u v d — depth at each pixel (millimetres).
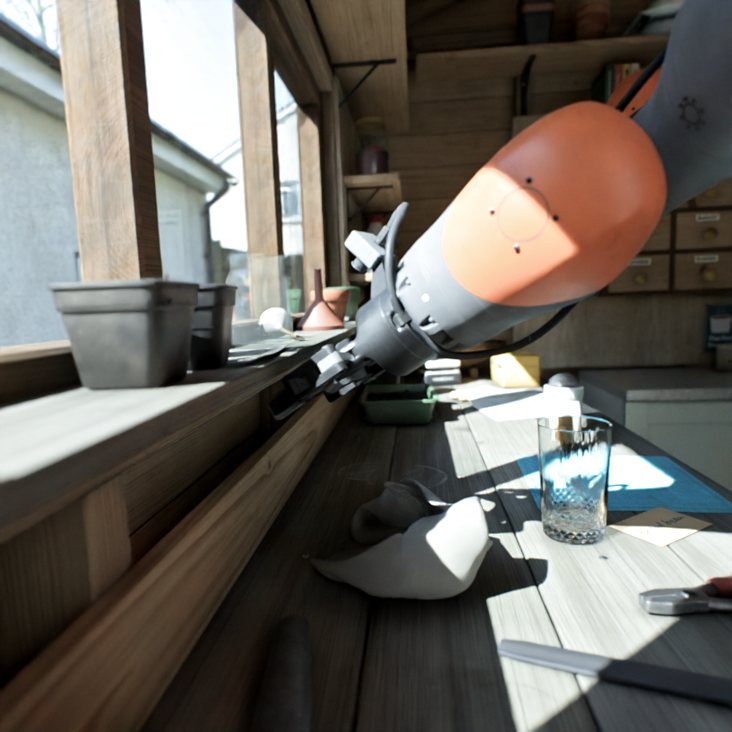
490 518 656
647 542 578
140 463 528
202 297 407
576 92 2018
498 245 385
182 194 4871
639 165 345
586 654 393
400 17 1191
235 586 519
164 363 335
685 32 347
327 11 1155
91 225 467
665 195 360
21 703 245
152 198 487
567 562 541
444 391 1572
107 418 247
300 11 1020
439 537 460
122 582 351
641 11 1772
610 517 646
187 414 290
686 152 400
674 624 434
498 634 430
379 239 497
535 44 1815
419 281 431
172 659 390
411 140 2092
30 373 326
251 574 541
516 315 422
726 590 462
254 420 899
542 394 1406
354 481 811
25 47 2624
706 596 448
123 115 453
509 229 378
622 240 361
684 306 1994
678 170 417
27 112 2927
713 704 349
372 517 614
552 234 365
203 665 406
